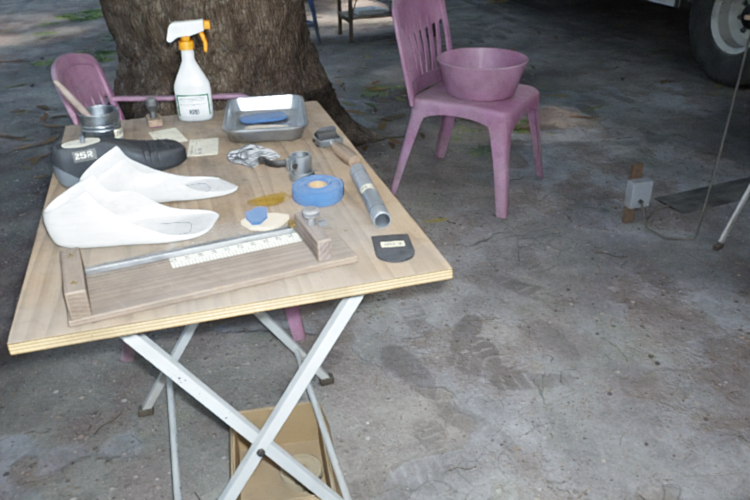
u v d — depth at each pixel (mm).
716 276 2497
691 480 1672
